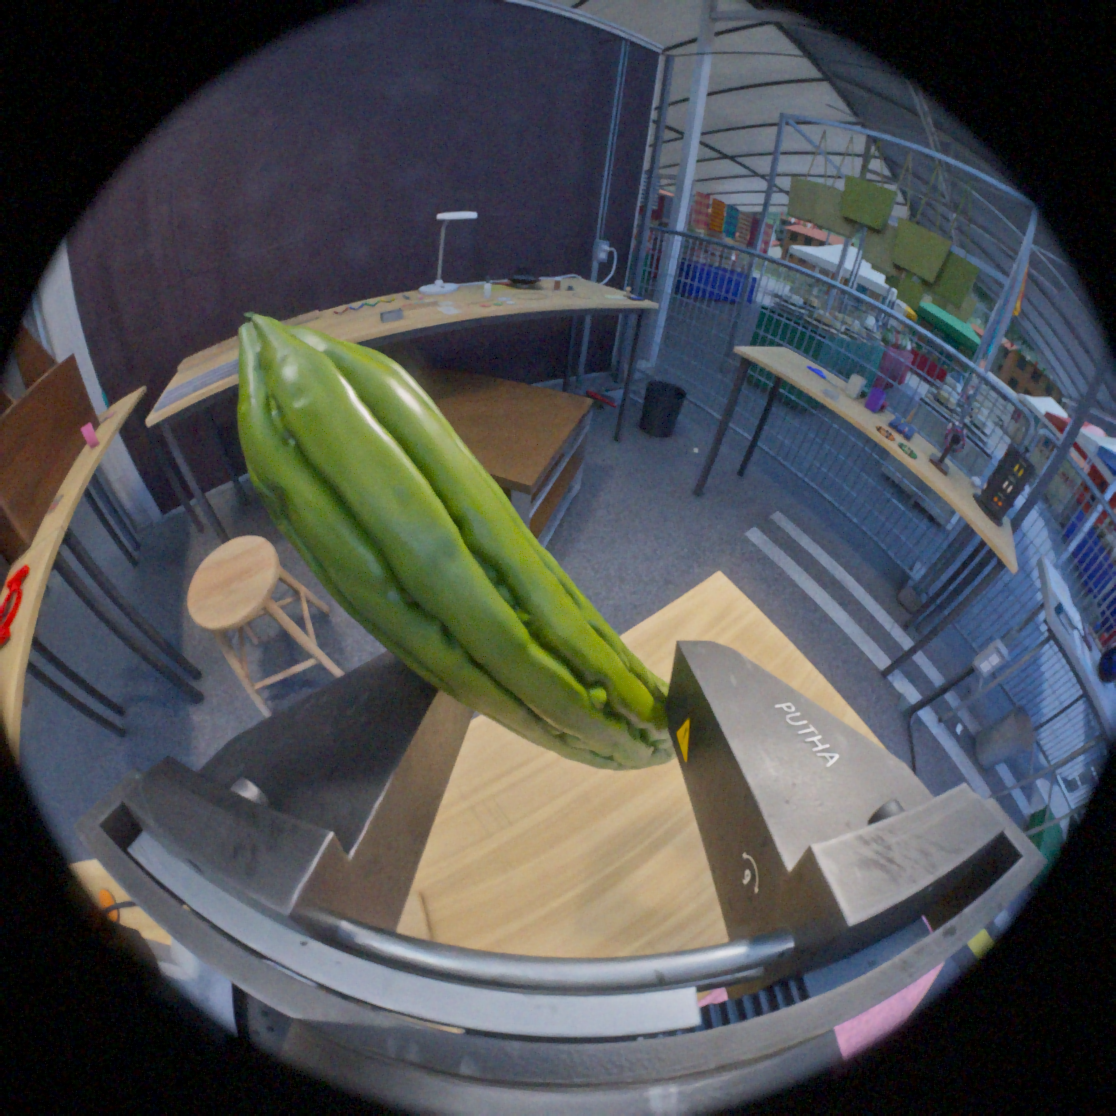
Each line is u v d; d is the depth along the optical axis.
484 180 1.298
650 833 0.270
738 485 1.926
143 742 0.683
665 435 2.144
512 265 1.751
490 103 0.957
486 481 0.060
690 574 1.474
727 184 5.636
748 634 0.419
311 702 0.063
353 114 0.721
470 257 1.593
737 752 0.056
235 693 0.926
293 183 0.834
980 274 2.949
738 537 1.648
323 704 0.064
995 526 0.740
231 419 1.388
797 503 1.894
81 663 0.732
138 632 0.944
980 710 1.023
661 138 1.318
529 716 0.072
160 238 0.584
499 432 1.214
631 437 2.117
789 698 0.071
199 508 1.454
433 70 0.691
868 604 1.444
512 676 0.062
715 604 0.445
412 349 1.797
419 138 0.973
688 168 1.673
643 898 0.228
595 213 1.718
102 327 0.603
